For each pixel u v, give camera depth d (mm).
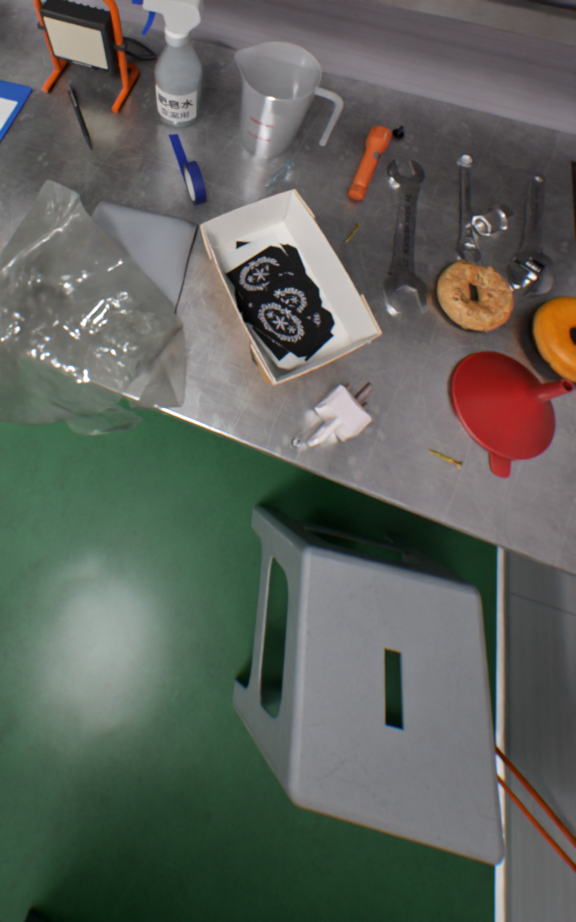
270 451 558
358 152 784
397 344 623
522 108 814
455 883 894
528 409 526
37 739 987
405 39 784
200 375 601
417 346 621
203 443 1272
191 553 1150
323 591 773
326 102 840
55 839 918
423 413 580
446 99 852
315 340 616
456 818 649
